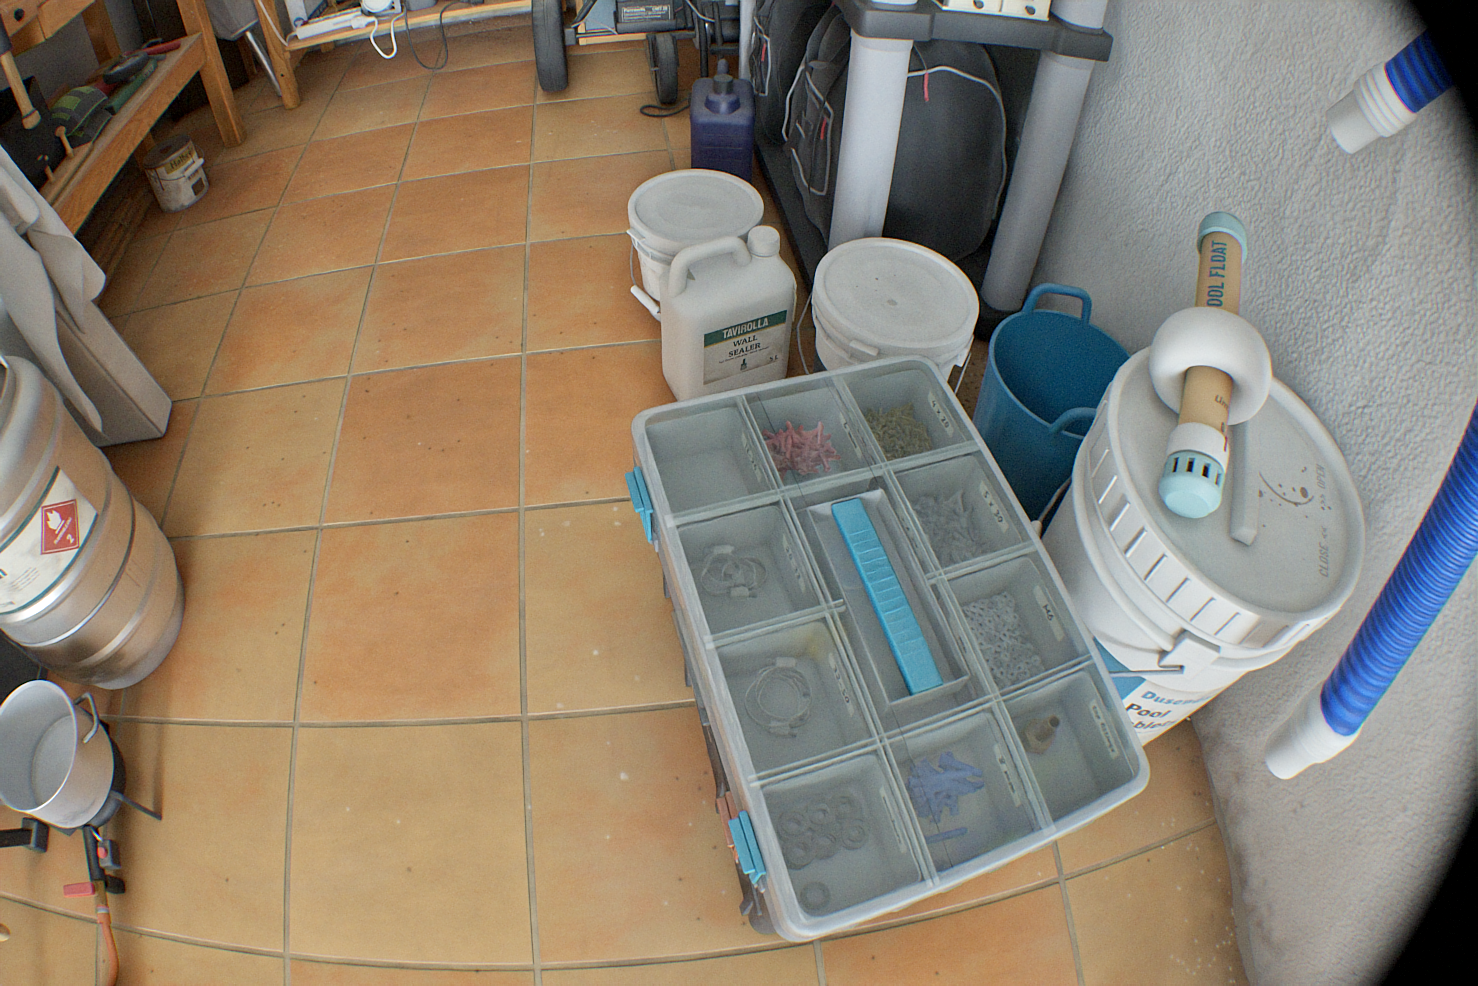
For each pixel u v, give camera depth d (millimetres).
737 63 2079
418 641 1046
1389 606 333
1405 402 509
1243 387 565
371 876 846
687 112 1888
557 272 1502
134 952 746
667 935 804
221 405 1337
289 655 1033
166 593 997
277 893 824
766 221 1583
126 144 1401
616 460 1222
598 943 800
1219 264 625
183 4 1596
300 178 1819
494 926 812
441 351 1385
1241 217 737
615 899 833
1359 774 552
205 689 997
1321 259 609
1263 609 511
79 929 752
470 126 1903
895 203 1223
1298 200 626
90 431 1234
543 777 929
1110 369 1021
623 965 784
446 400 1313
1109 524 625
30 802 751
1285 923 625
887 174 1067
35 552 739
